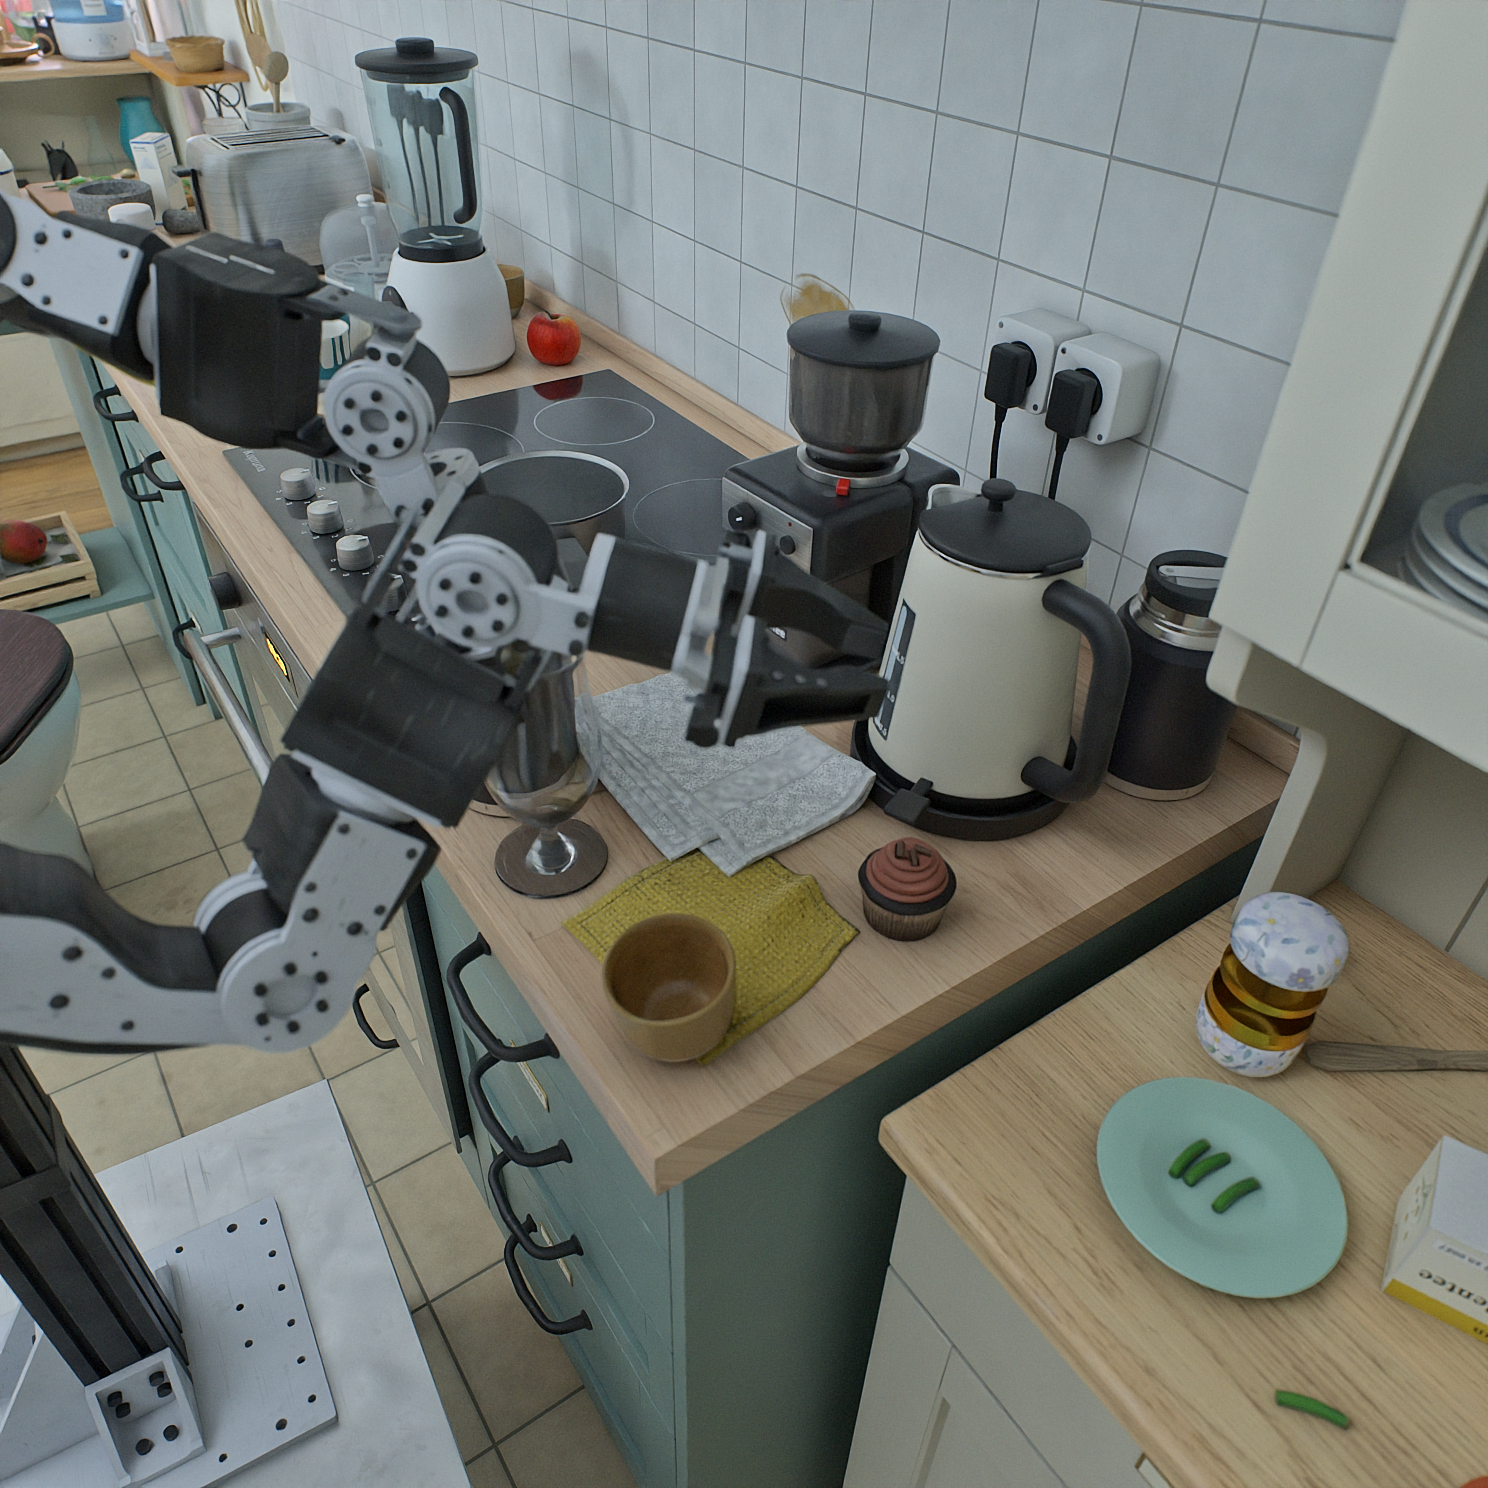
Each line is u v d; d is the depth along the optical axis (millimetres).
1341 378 502
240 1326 979
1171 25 813
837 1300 964
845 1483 1110
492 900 804
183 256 579
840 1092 756
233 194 1769
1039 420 1037
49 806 1926
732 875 826
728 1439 993
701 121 1304
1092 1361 630
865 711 546
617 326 1627
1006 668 793
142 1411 912
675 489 1300
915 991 750
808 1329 961
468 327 1520
